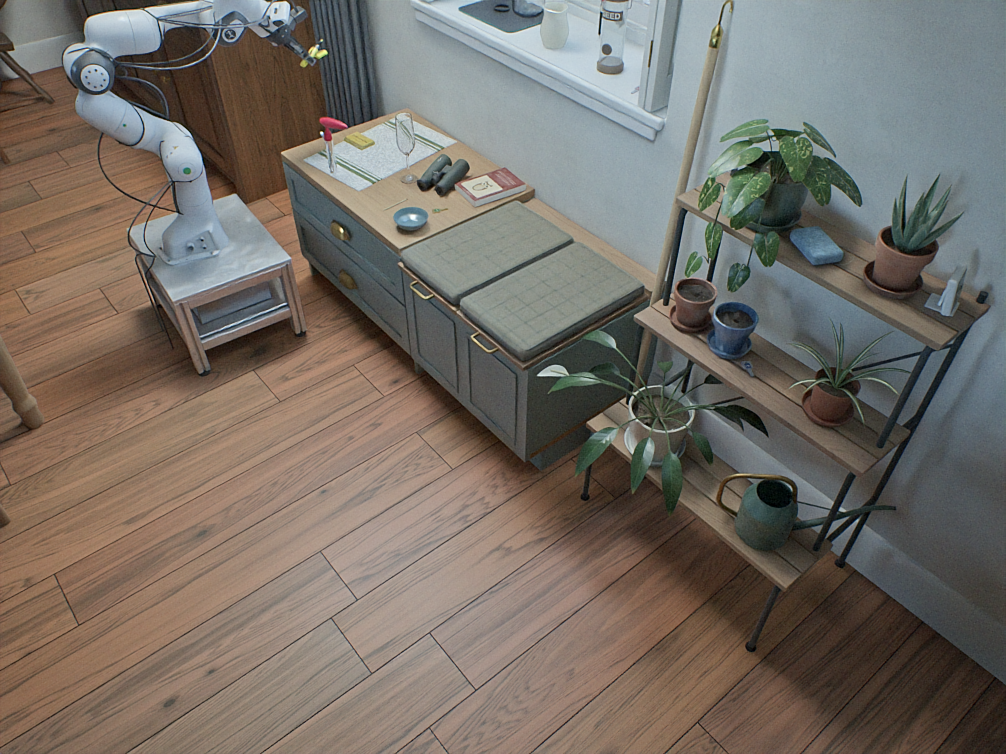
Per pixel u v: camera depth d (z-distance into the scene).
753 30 1.705
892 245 1.541
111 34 2.137
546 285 2.200
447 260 2.280
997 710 1.894
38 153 3.746
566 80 2.197
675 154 2.034
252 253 2.627
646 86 1.994
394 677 1.947
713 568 2.167
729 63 1.788
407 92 2.912
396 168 2.641
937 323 1.495
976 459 1.747
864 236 1.718
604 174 2.278
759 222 1.617
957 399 1.718
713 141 1.921
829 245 1.626
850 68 1.576
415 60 2.776
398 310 2.531
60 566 2.164
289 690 1.923
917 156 1.550
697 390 2.383
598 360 2.259
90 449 2.459
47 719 1.871
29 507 2.303
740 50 1.751
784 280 1.941
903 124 1.544
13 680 1.938
